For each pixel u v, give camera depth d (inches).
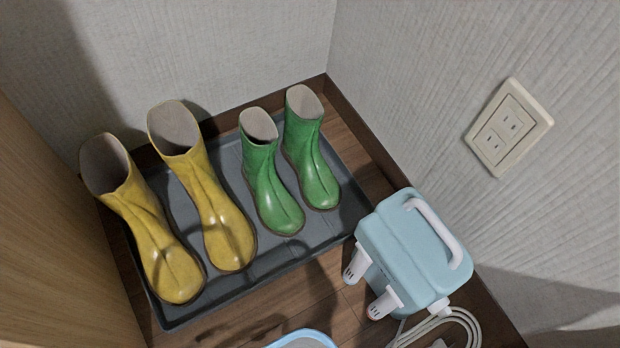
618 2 9.79
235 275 24.10
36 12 14.58
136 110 22.71
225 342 22.22
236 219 23.94
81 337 13.68
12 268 11.01
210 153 28.20
